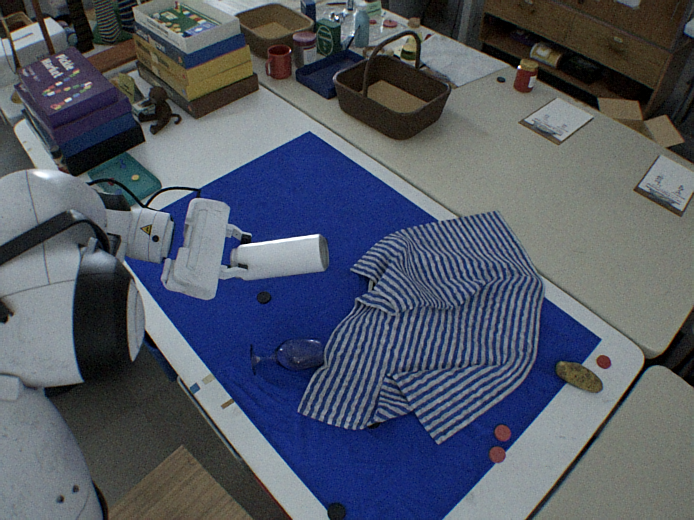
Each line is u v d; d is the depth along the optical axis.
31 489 0.328
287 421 0.931
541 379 0.983
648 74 2.562
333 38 1.758
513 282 1.115
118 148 1.449
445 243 1.219
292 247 0.871
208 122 1.564
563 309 1.096
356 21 1.809
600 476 0.849
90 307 0.361
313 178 1.382
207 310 1.097
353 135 1.513
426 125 1.521
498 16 3.112
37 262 0.373
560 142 1.496
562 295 1.121
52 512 0.349
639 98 2.864
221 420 0.932
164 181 1.381
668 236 1.243
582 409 0.938
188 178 1.388
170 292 1.128
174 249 1.213
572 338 1.044
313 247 0.864
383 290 1.036
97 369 0.370
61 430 0.363
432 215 1.290
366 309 1.066
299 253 0.866
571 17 2.740
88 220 0.432
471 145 1.484
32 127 1.484
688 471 0.841
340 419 0.930
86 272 0.375
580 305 1.102
